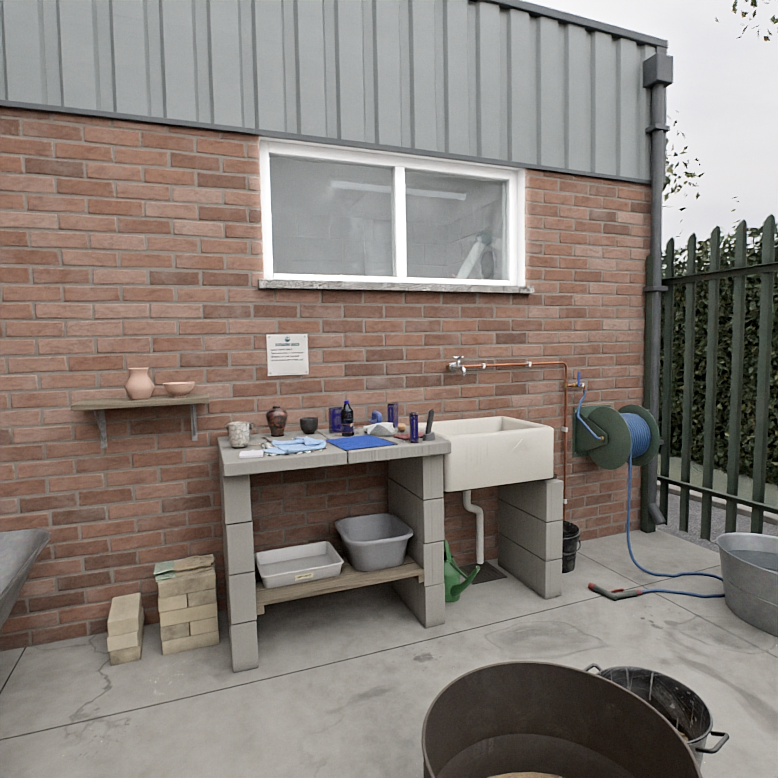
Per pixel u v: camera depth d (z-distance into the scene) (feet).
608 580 8.877
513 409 9.798
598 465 9.879
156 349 7.490
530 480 7.917
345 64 8.131
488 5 8.954
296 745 5.317
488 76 9.053
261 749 5.268
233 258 7.787
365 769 4.994
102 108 7.038
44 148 6.807
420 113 8.645
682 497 10.605
